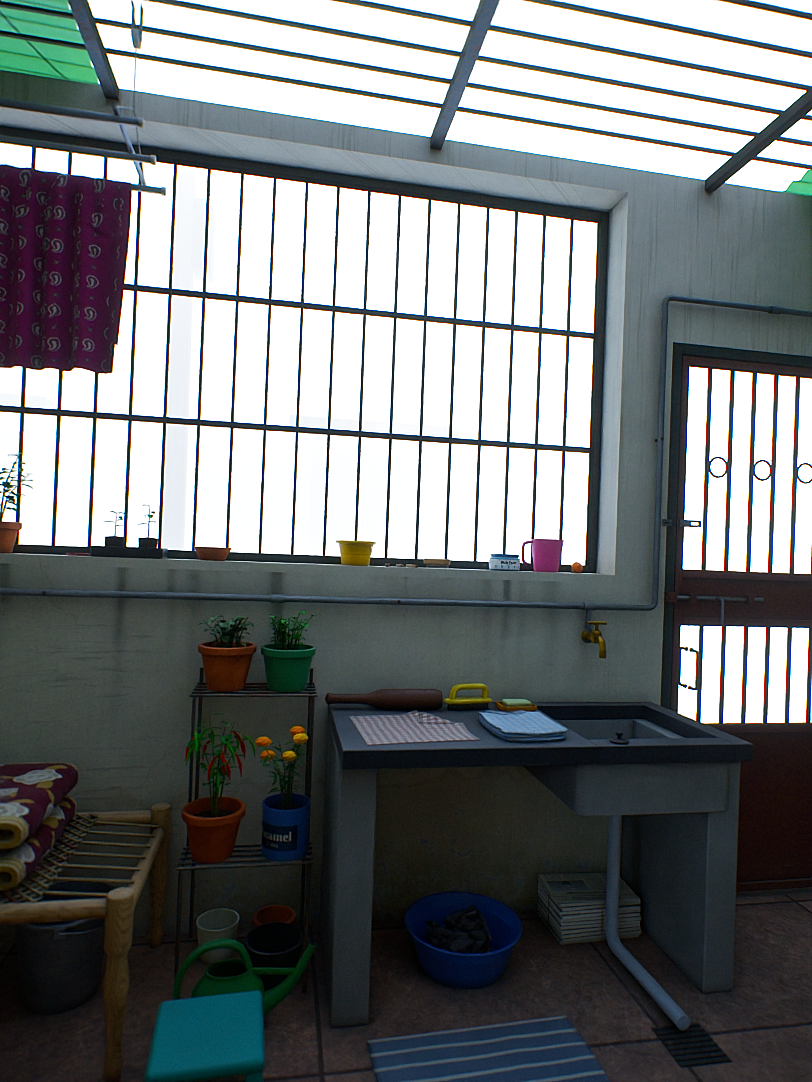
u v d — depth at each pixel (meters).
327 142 2.256
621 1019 1.833
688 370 2.504
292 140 2.235
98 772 2.118
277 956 1.852
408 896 2.301
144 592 2.112
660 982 2.001
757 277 2.557
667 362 2.486
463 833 2.337
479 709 2.231
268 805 1.975
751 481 2.562
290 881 2.227
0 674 2.066
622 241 2.487
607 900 2.143
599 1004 1.891
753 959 2.137
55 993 1.760
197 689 2.051
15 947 2.052
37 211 1.896
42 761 2.088
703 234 2.515
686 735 2.147
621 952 2.062
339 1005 1.758
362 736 1.841
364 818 1.771
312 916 2.240
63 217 1.901
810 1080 1.639
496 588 2.362
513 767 2.372
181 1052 1.428
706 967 1.955
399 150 2.302
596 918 2.205
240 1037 1.479
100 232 1.928
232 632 2.054
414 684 2.306
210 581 2.182
